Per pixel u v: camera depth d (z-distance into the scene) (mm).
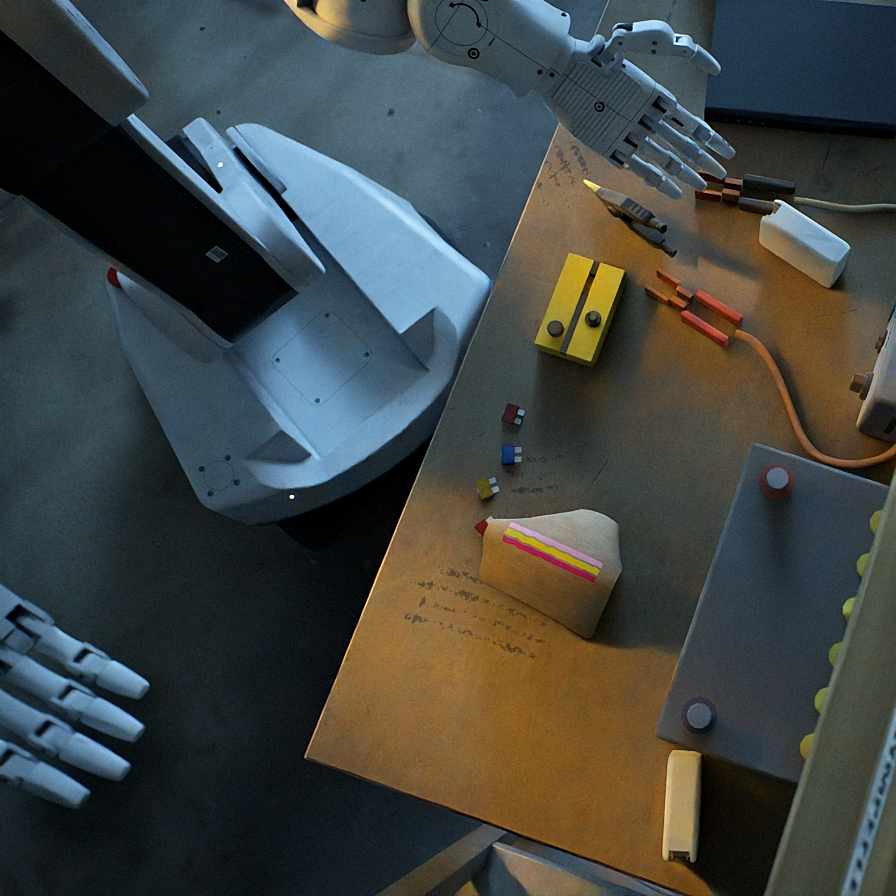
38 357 1980
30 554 1905
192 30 2120
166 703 1850
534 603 970
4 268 2017
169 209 1129
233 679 1859
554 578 941
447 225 2033
